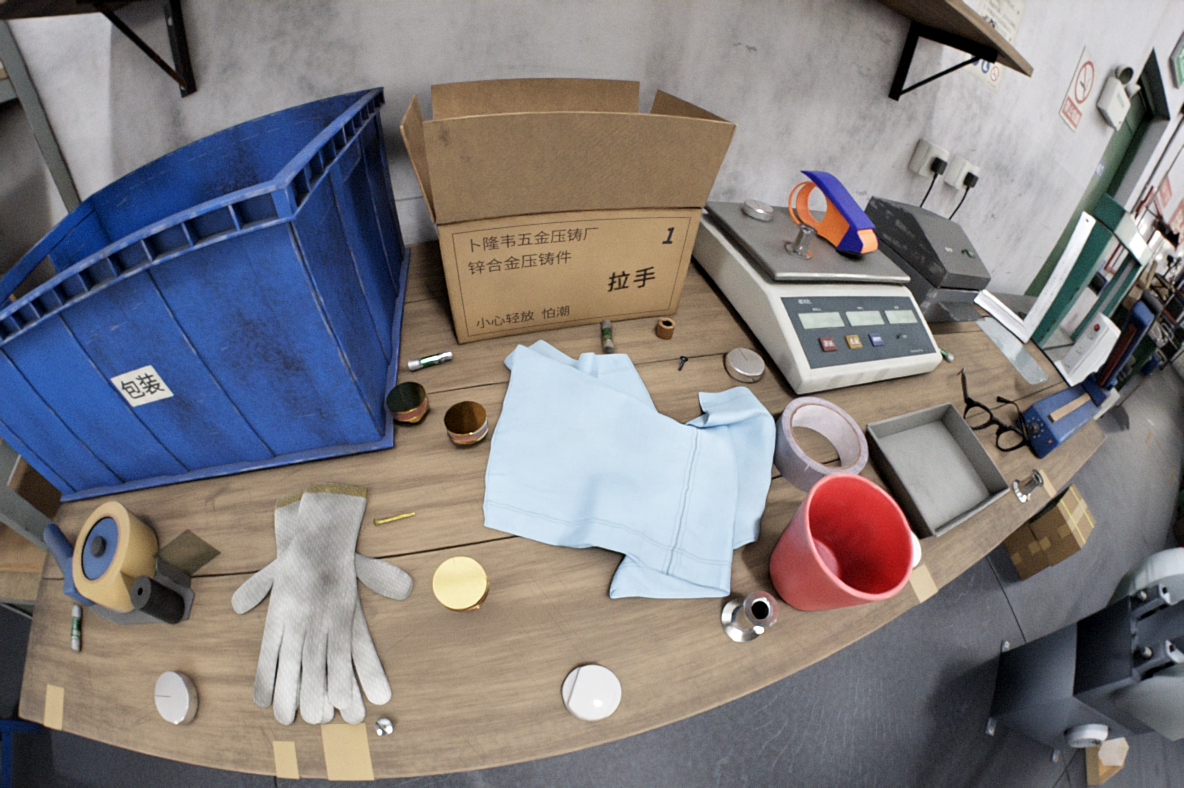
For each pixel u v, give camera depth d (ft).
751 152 2.252
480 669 0.939
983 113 2.043
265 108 1.322
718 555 1.141
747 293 1.772
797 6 1.485
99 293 0.557
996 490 1.356
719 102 1.956
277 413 1.076
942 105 2.014
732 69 1.798
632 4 1.445
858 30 1.589
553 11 1.415
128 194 1.102
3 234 0.737
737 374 1.636
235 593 0.926
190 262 0.647
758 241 1.771
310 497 1.140
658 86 1.833
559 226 1.381
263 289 0.780
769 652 1.010
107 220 1.112
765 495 1.275
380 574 1.043
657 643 1.020
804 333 1.588
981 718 2.783
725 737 2.956
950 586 3.856
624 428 1.384
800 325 1.599
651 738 2.947
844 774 2.656
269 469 1.218
